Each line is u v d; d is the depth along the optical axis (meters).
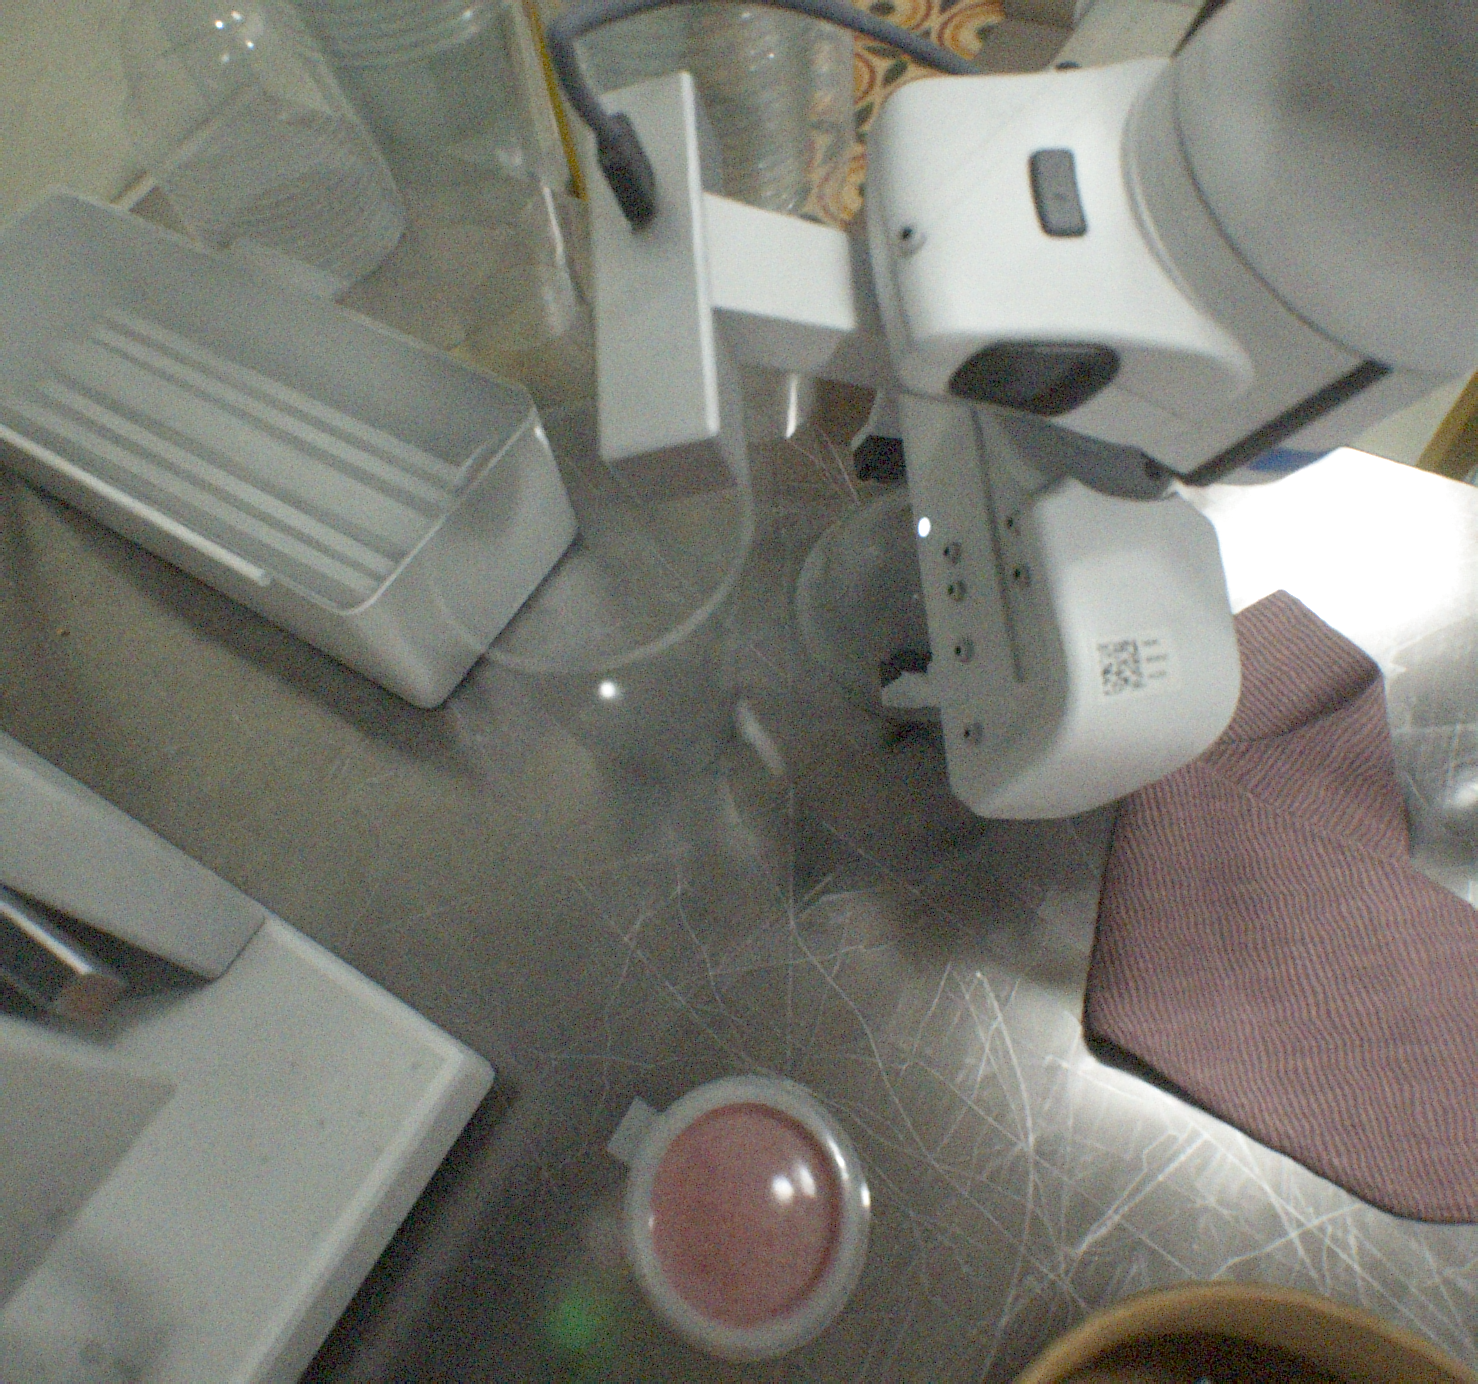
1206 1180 0.320
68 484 0.458
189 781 0.430
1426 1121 0.316
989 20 1.887
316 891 0.400
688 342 0.224
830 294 0.243
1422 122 0.182
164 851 0.301
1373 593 0.402
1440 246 0.194
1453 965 0.330
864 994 0.357
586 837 0.396
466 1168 0.348
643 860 0.389
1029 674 0.294
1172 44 1.793
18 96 0.554
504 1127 0.352
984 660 0.308
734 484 0.236
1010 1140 0.332
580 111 0.212
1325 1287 0.305
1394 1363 0.259
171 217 0.602
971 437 0.321
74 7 0.560
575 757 0.413
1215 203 0.210
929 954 0.361
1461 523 0.411
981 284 0.218
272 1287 0.298
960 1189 0.327
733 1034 0.357
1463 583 0.400
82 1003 0.190
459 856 0.399
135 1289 0.303
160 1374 0.292
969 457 0.321
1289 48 0.198
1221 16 0.219
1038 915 0.362
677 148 0.239
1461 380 1.409
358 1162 0.310
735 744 0.406
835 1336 0.314
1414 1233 0.309
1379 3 0.181
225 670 0.453
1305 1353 0.284
